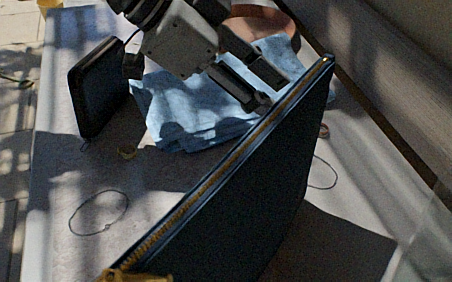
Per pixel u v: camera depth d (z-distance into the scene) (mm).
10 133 1783
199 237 223
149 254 194
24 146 1724
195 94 567
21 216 1461
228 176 236
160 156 499
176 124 519
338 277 388
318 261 401
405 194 466
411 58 492
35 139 522
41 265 392
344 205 452
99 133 528
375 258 404
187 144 498
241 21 760
